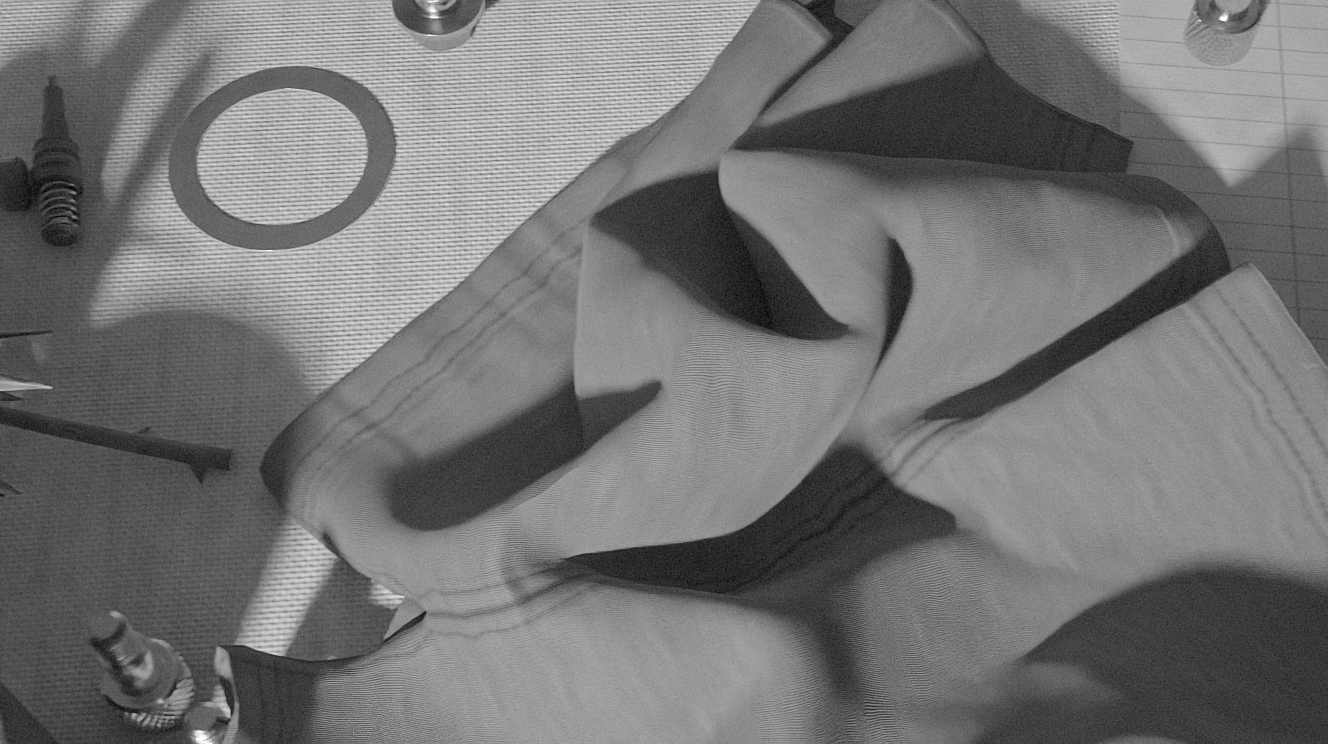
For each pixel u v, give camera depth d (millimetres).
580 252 457
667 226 444
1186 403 410
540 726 380
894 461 427
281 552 424
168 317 454
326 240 465
